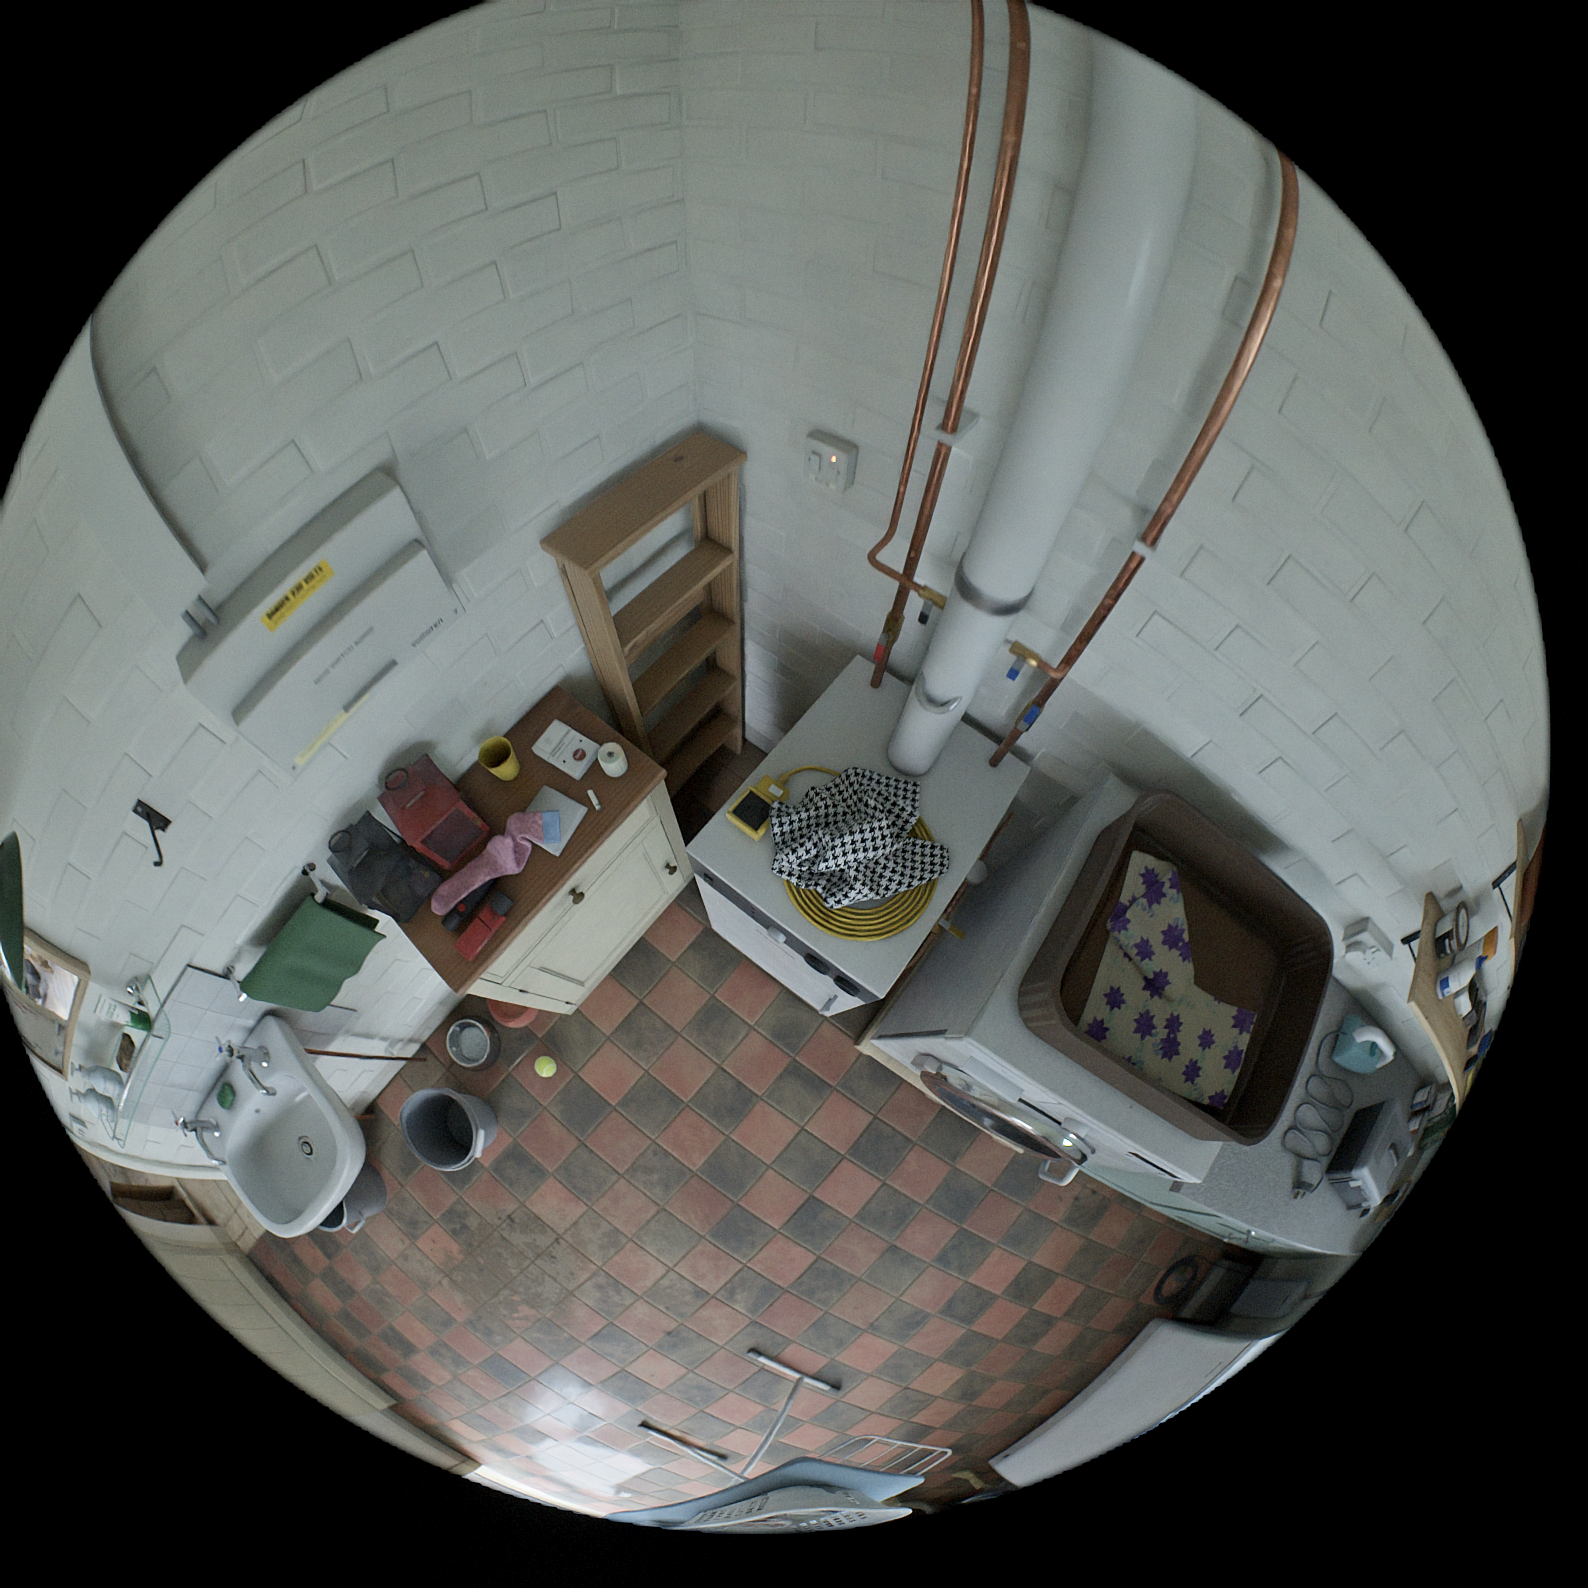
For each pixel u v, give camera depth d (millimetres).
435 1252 1296
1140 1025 788
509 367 717
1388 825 612
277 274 344
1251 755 798
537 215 558
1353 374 306
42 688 305
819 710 1253
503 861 1067
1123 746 1013
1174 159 196
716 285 829
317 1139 914
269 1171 830
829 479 983
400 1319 1104
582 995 1662
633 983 1790
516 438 817
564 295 698
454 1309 1183
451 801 965
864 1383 1109
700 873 1201
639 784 1172
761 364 922
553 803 1135
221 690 542
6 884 175
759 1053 1696
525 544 972
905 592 1008
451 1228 1353
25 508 163
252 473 494
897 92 393
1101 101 185
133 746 493
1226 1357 416
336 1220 1160
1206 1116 605
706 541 1289
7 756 246
